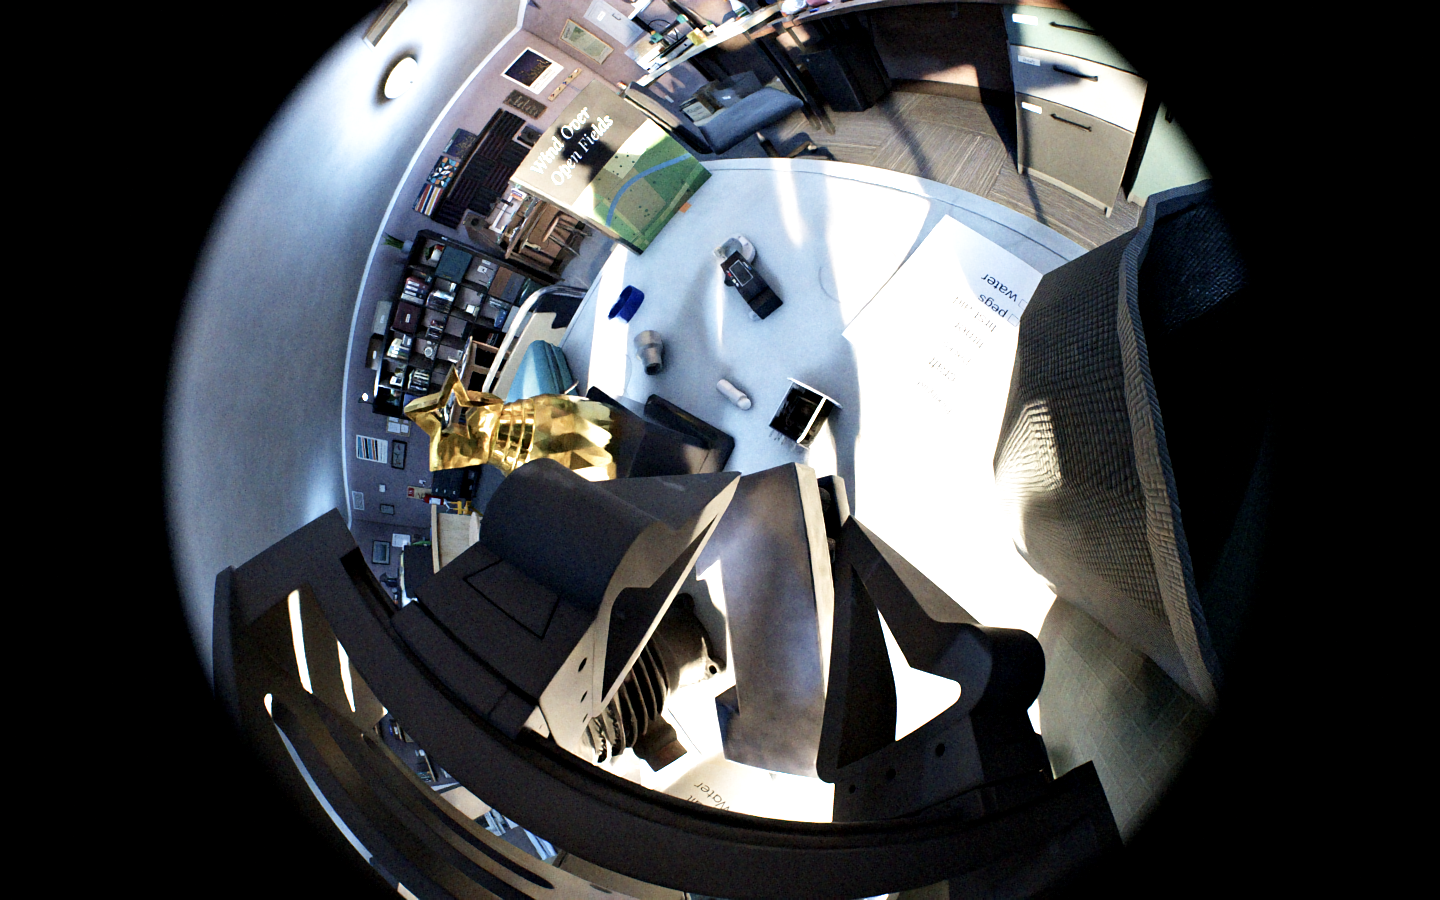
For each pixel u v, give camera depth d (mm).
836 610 82
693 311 317
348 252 985
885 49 549
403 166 1053
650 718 160
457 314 2480
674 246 367
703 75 1341
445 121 1064
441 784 1194
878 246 202
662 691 174
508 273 2554
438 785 1154
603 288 470
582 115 209
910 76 652
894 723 52
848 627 72
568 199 295
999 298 142
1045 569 75
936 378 171
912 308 184
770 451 239
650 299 372
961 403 159
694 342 308
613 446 214
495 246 2322
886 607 60
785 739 82
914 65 559
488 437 167
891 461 185
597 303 470
